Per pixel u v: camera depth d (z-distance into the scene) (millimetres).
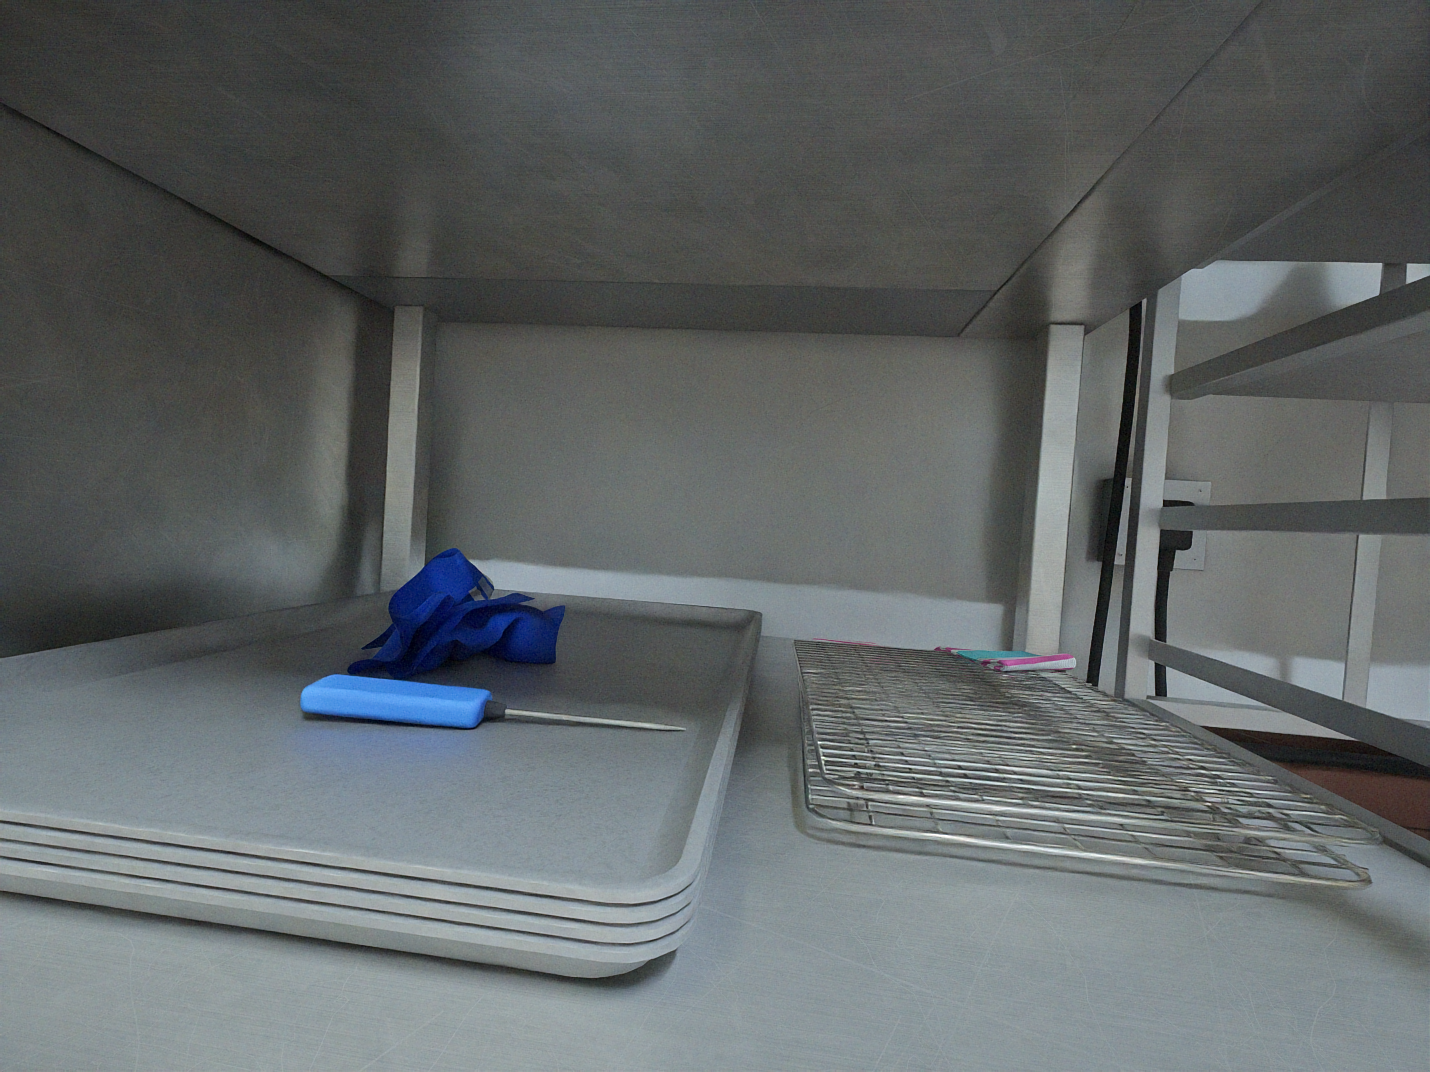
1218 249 600
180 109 484
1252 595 904
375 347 956
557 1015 210
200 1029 196
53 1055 184
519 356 1025
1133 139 445
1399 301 481
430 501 1047
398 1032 200
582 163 523
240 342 725
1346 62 363
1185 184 496
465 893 211
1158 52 365
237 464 732
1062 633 935
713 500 992
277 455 788
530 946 208
